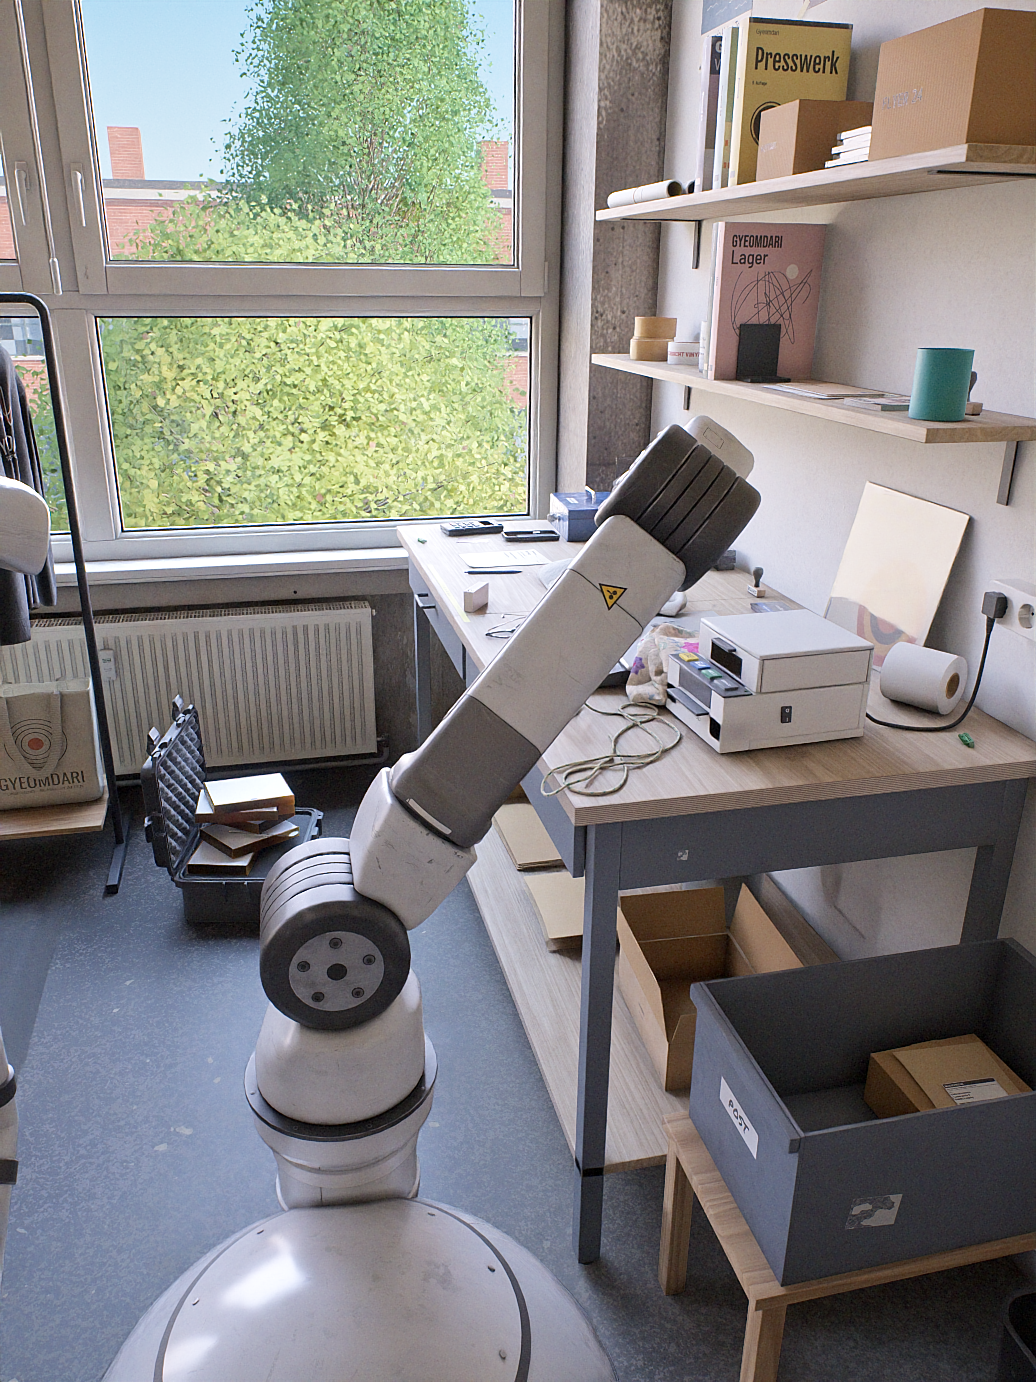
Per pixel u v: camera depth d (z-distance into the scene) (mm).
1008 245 1679
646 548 925
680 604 2160
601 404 3188
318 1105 976
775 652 1597
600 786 1530
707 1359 1682
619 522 924
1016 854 1775
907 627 1925
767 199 2067
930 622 1866
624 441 3245
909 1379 1654
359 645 3439
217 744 3446
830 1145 1325
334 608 3408
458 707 938
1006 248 1684
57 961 2645
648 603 929
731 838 1585
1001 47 1392
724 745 1623
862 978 1664
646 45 2868
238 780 2956
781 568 2500
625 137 2938
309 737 3504
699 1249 1874
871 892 2226
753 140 2033
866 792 1575
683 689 1738
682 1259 1764
